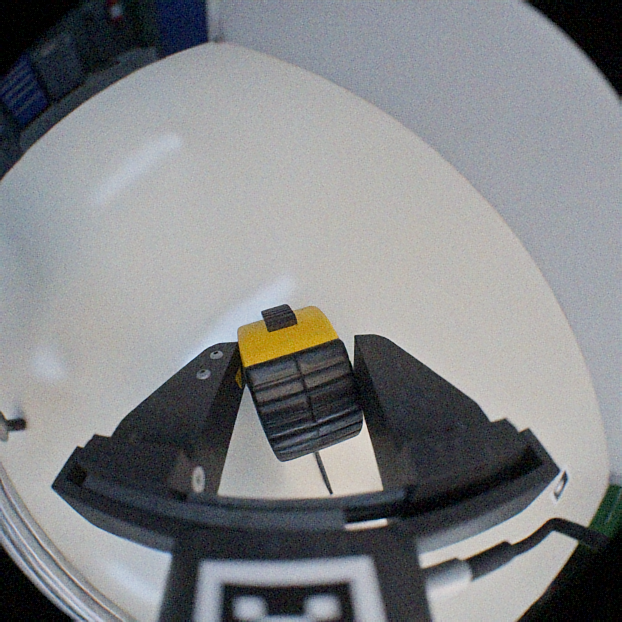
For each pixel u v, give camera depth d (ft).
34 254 0.585
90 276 0.605
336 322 0.663
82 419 0.509
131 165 0.710
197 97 0.833
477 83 0.511
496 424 0.176
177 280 0.638
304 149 0.795
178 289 0.633
